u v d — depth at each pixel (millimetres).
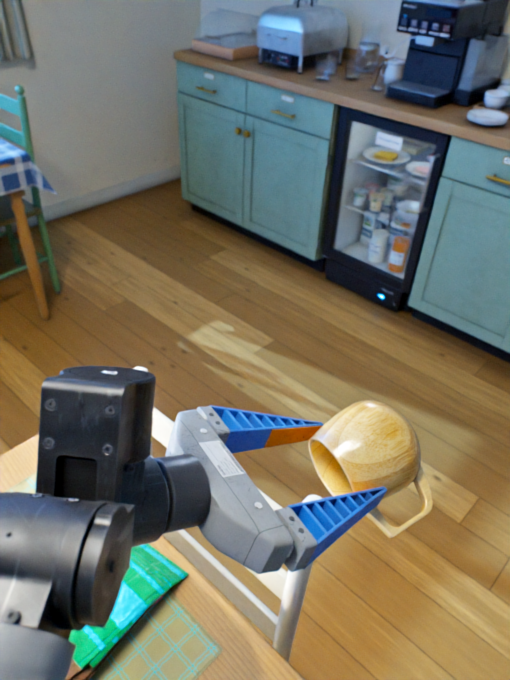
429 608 1530
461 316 2358
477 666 1419
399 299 2579
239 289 2764
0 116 2821
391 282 2562
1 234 2707
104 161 3372
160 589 741
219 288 2765
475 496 1828
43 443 311
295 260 3011
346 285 2771
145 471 358
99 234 3167
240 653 713
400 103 2223
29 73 2830
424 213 2292
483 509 1789
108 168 3414
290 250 3005
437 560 1643
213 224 3317
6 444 1933
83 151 3240
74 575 251
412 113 2119
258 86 2585
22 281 2753
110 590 279
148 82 3348
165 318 2550
